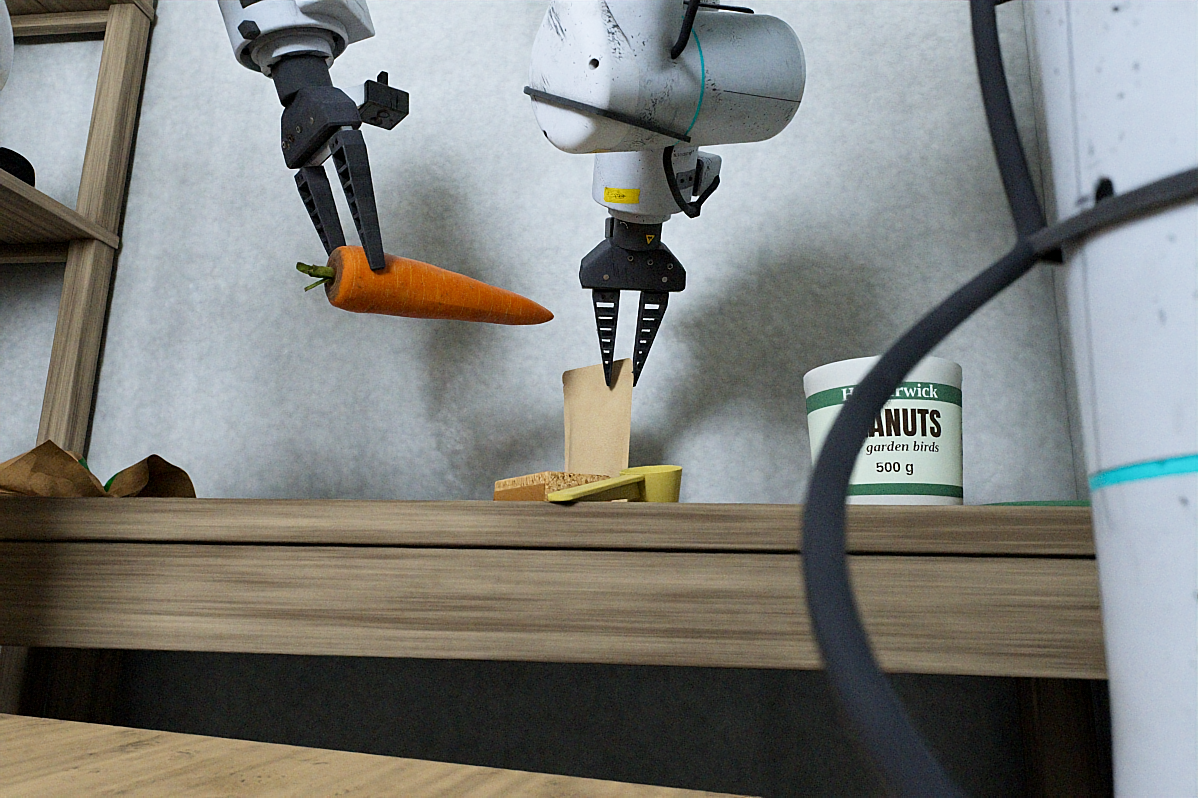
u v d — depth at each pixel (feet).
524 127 3.627
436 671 3.151
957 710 2.926
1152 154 0.485
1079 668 1.607
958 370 2.093
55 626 1.849
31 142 3.891
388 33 3.811
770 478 3.176
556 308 3.424
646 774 2.990
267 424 3.448
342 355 3.481
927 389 2.019
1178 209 0.465
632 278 2.554
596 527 1.751
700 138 1.961
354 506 1.819
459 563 1.782
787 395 3.240
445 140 3.655
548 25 1.756
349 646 1.768
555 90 1.792
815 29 3.580
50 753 1.278
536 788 1.131
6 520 1.901
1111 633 0.530
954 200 3.342
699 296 3.369
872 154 3.424
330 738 3.138
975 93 3.435
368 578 1.796
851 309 3.288
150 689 3.254
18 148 3.892
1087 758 2.626
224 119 3.804
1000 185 3.335
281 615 1.799
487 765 3.055
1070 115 0.571
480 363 3.406
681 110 1.824
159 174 3.776
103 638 1.831
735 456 3.209
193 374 3.535
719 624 1.697
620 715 3.044
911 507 1.692
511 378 3.378
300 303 3.555
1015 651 1.626
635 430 3.274
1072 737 2.644
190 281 3.636
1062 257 0.685
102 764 1.218
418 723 3.115
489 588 1.764
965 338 3.214
